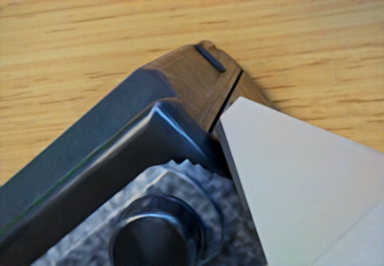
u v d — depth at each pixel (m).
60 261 0.100
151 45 0.199
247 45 0.196
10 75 0.207
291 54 0.194
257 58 0.196
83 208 0.100
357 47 0.192
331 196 0.056
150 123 0.095
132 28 0.199
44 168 0.119
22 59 0.206
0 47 0.206
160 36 0.198
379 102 0.194
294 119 0.076
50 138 0.210
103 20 0.200
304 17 0.192
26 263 0.103
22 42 0.205
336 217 0.053
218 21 0.195
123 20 0.199
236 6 0.194
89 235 0.098
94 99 0.206
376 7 0.189
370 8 0.189
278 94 0.198
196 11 0.195
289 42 0.194
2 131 0.212
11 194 0.122
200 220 0.095
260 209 0.066
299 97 0.197
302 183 0.062
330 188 0.057
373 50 0.191
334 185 0.057
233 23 0.195
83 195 0.099
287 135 0.074
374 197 0.050
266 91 0.198
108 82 0.204
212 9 0.195
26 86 0.208
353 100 0.195
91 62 0.203
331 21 0.191
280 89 0.197
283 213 0.061
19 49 0.205
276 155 0.072
